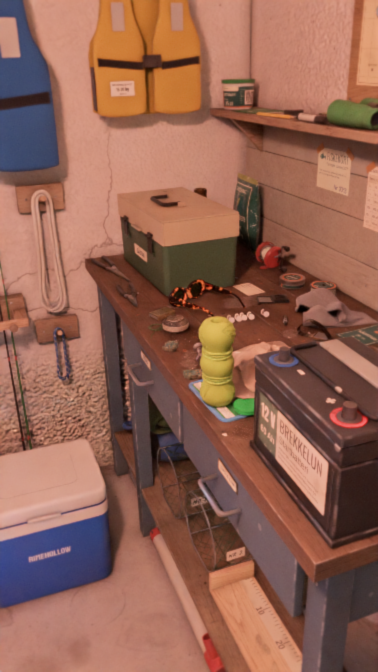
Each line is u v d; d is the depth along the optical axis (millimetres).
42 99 1595
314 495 796
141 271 1773
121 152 1878
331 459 742
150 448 1836
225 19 1837
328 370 857
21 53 1536
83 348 2092
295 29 1646
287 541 816
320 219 1649
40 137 1633
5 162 1627
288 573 861
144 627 1655
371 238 1454
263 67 1846
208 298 1593
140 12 1662
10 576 1683
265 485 890
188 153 1957
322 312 1396
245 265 1839
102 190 1902
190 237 1561
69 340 2061
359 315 1459
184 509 1794
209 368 1041
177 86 1727
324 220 1632
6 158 1624
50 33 1681
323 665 865
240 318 1444
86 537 1720
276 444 886
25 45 1534
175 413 1279
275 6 1722
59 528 1673
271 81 1815
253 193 1854
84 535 1715
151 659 1566
